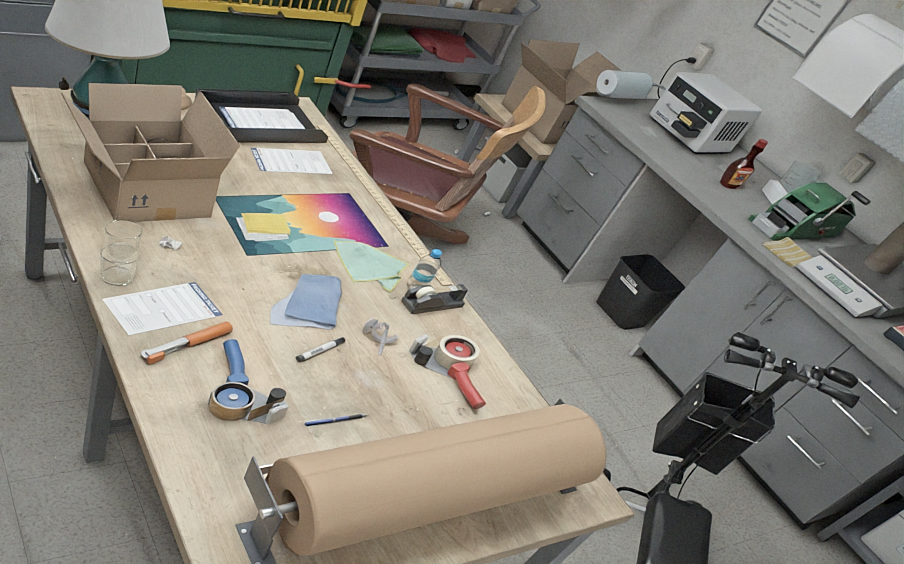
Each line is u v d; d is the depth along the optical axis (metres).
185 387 1.835
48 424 2.646
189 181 2.187
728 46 3.830
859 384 2.873
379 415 1.932
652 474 3.233
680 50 4.053
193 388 1.839
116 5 2.174
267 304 2.116
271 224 2.357
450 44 4.784
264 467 1.585
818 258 3.057
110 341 1.876
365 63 4.297
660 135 3.675
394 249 2.454
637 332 3.934
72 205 2.199
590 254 3.956
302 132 2.731
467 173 3.199
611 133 3.626
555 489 1.725
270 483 1.573
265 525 1.524
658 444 2.741
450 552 1.699
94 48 2.225
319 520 1.425
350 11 3.726
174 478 1.651
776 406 3.156
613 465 3.211
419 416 1.965
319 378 1.969
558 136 4.144
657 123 3.771
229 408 1.764
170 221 2.262
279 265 2.248
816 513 3.073
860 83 2.908
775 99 3.669
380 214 2.575
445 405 2.017
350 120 4.605
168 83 3.672
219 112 2.759
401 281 2.345
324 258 2.327
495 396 2.091
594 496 1.926
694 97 3.564
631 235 3.966
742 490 3.306
